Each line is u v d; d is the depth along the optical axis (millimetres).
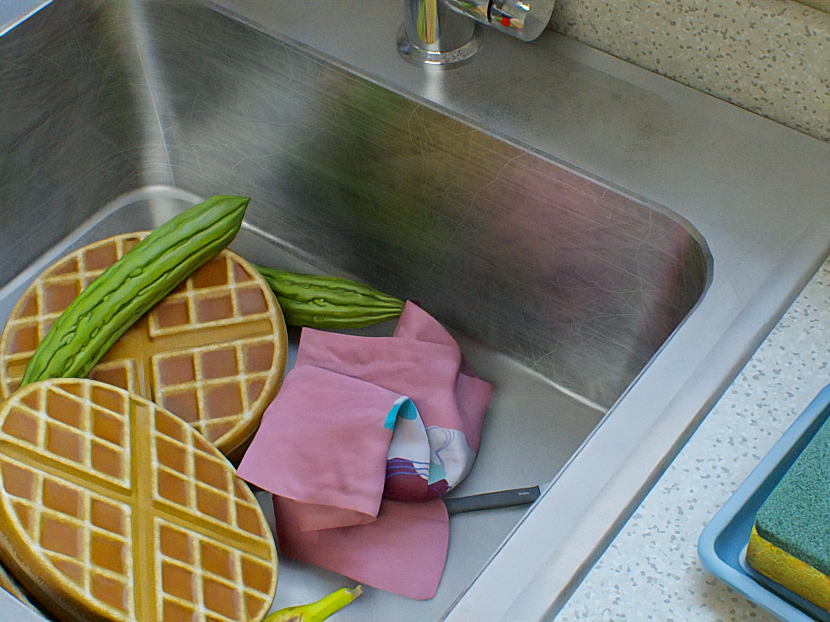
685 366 716
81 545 709
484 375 939
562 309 887
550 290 884
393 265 964
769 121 835
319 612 800
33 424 752
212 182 1036
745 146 823
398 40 886
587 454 681
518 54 884
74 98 985
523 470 888
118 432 794
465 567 843
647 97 854
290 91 926
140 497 771
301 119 935
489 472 888
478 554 849
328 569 844
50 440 753
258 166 992
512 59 881
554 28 898
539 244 867
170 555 749
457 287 936
